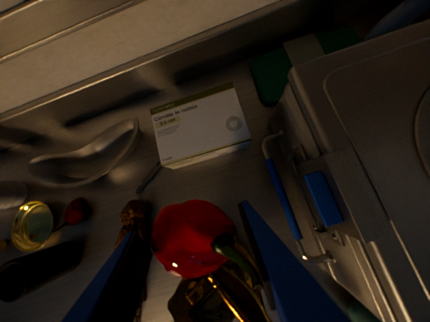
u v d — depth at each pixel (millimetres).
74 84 277
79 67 254
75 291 289
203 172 293
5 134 323
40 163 315
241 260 51
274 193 269
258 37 283
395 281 124
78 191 324
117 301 53
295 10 255
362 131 146
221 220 65
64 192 328
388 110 146
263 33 278
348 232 143
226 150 265
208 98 256
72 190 326
